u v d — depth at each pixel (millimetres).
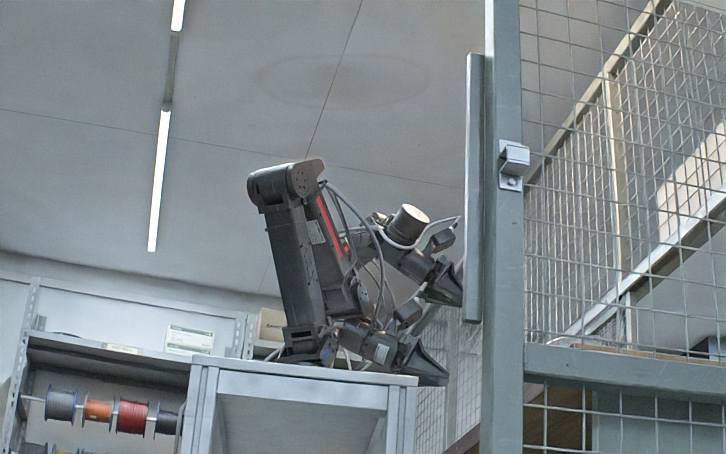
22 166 3801
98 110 3427
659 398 1252
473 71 1388
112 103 3384
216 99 3330
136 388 4368
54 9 2946
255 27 2984
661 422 1237
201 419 1369
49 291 4474
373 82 3192
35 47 3120
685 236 2189
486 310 1209
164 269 4538
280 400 1395
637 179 3585
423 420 4223
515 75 1353
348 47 3042
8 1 2916
